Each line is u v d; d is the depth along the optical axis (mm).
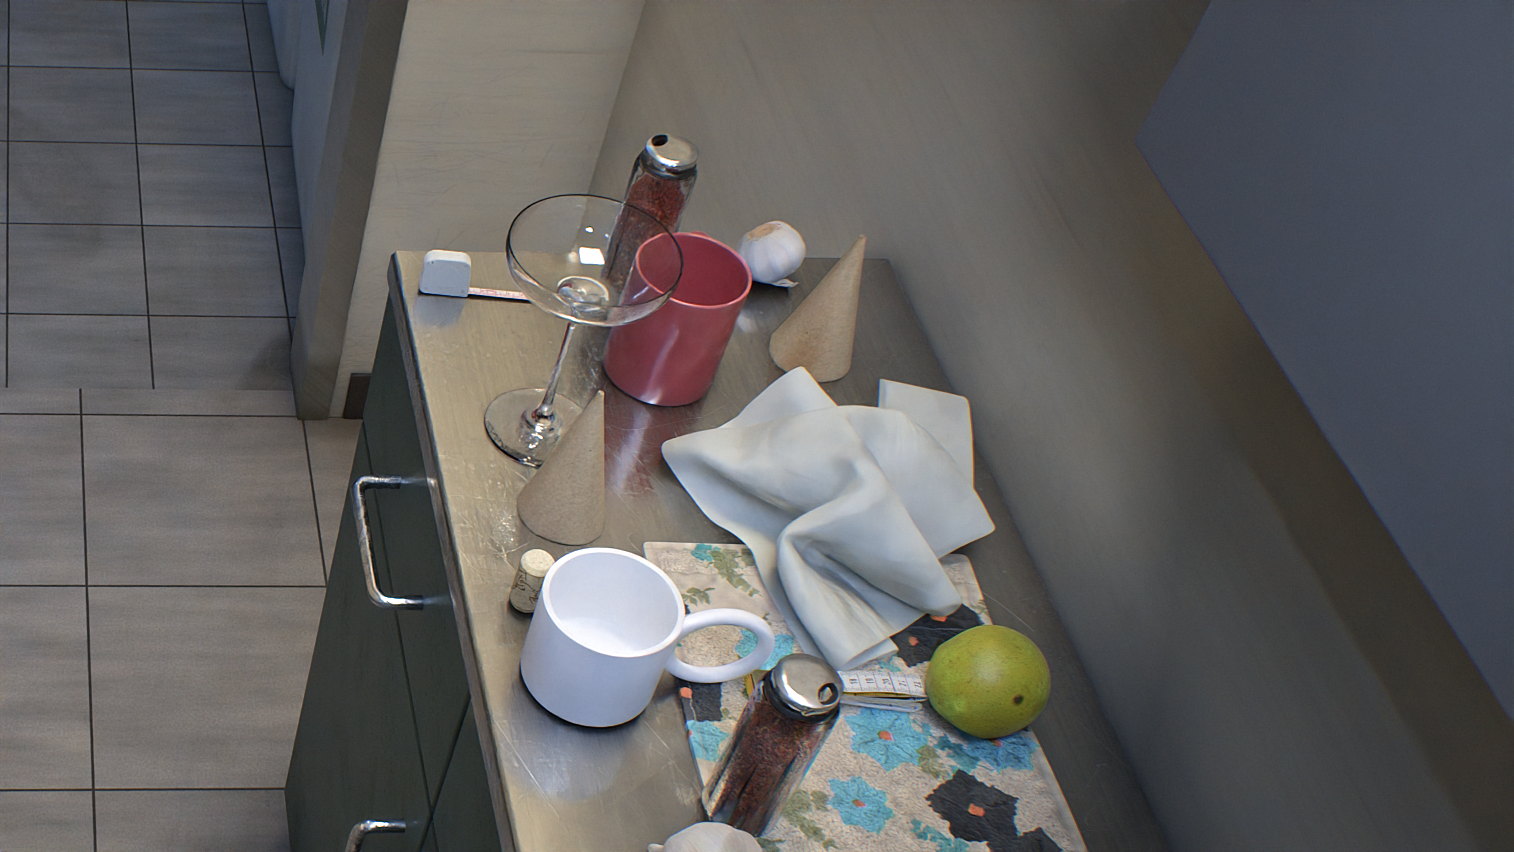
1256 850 1052
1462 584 762
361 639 1587
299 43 2846
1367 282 816
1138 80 1166
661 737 1154
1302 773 1015
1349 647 980
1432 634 924
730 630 1209
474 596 1222
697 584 1234
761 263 1423
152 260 2742
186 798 2118
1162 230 1141
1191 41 938
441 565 1299
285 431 2520
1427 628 927
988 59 1345
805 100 1652
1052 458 1259
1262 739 1048
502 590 1226
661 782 1131
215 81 3051
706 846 1042
